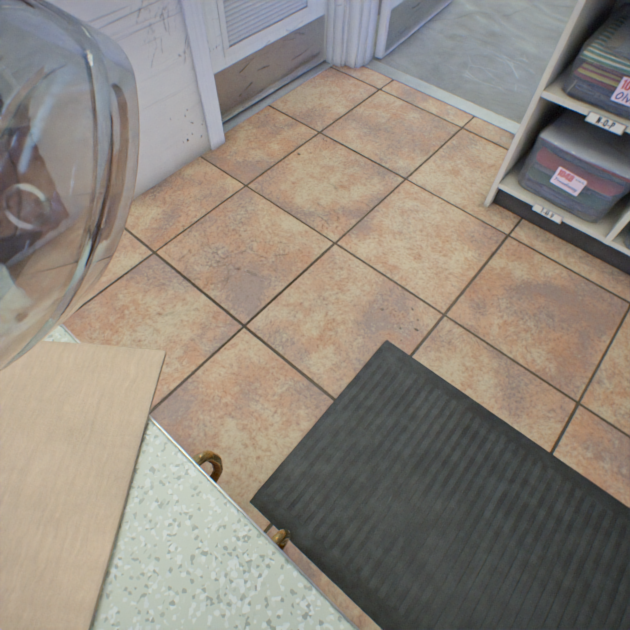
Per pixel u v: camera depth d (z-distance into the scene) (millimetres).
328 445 1136
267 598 216
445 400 1202
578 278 1447
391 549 1004
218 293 1410
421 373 1248
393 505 1056
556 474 1095
